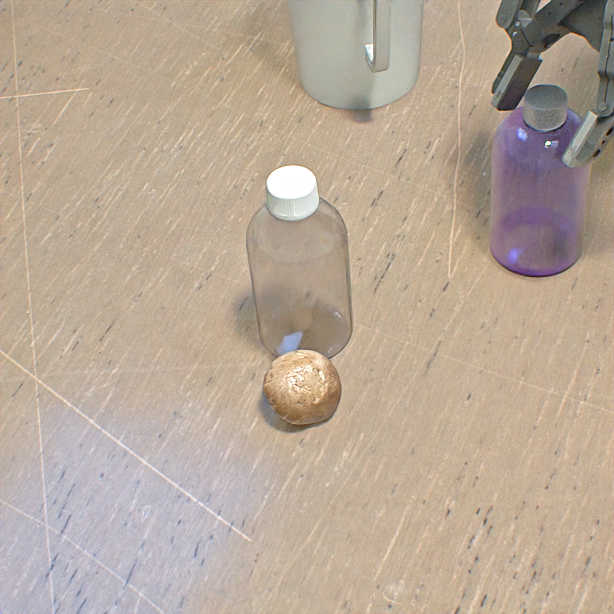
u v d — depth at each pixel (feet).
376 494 2.746
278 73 3.674
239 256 3.221
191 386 2.966
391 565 2.634
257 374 2.976
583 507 2.693
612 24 2.689
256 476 2.795
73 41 3.831
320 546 2.673
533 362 2.947
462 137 3.451
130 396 2.958
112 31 3.850
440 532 2.676
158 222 3.317
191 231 3.288
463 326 3.029
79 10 3.929
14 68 3.766
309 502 2.744
